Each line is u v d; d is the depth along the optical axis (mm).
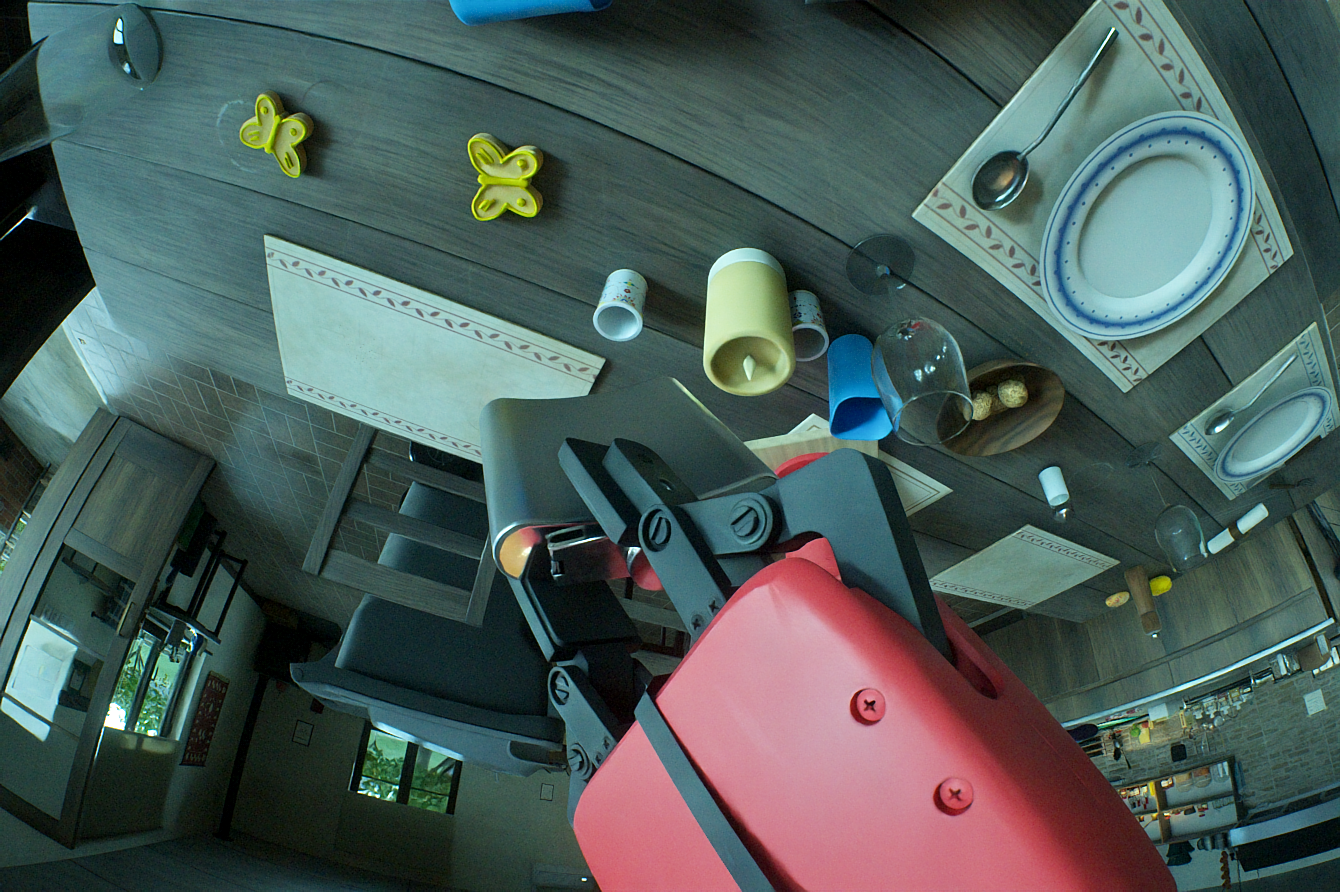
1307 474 660
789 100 342
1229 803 2611
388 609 1385
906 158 369
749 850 71
